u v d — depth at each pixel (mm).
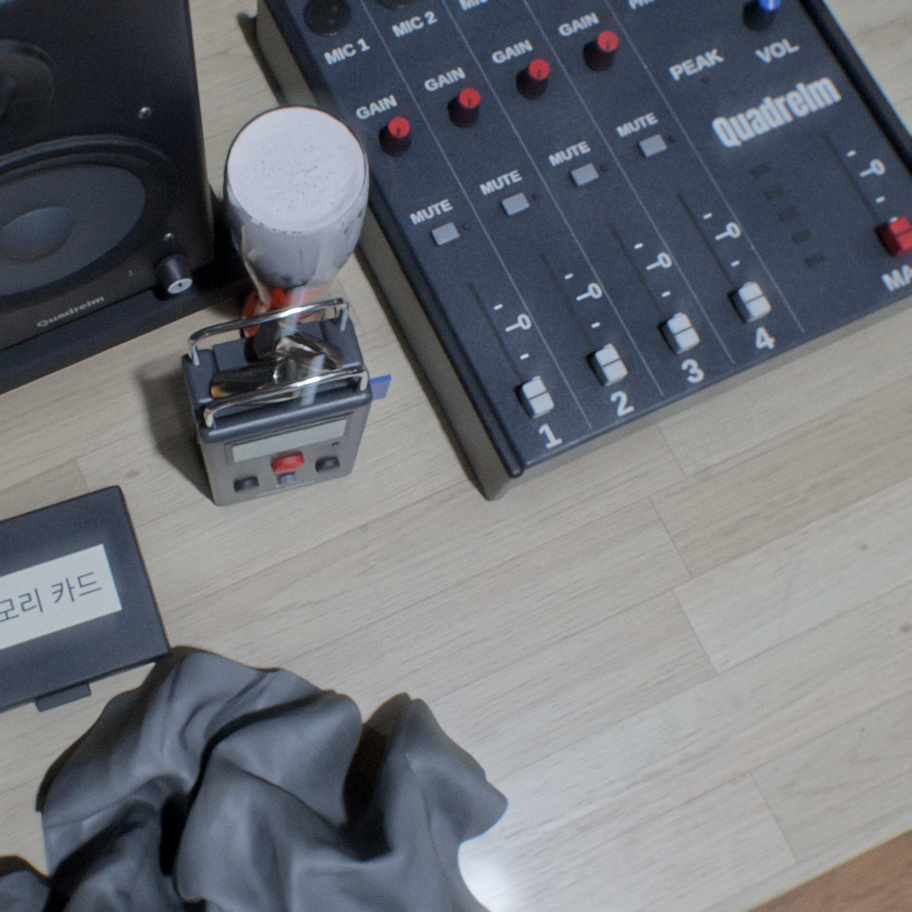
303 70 545
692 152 538
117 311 549
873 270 524
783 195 533
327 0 558
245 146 418
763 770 519
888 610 536
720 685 528
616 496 549
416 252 526
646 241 527
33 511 530
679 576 540
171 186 452
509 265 524
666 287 522
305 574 540
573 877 508
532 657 531
